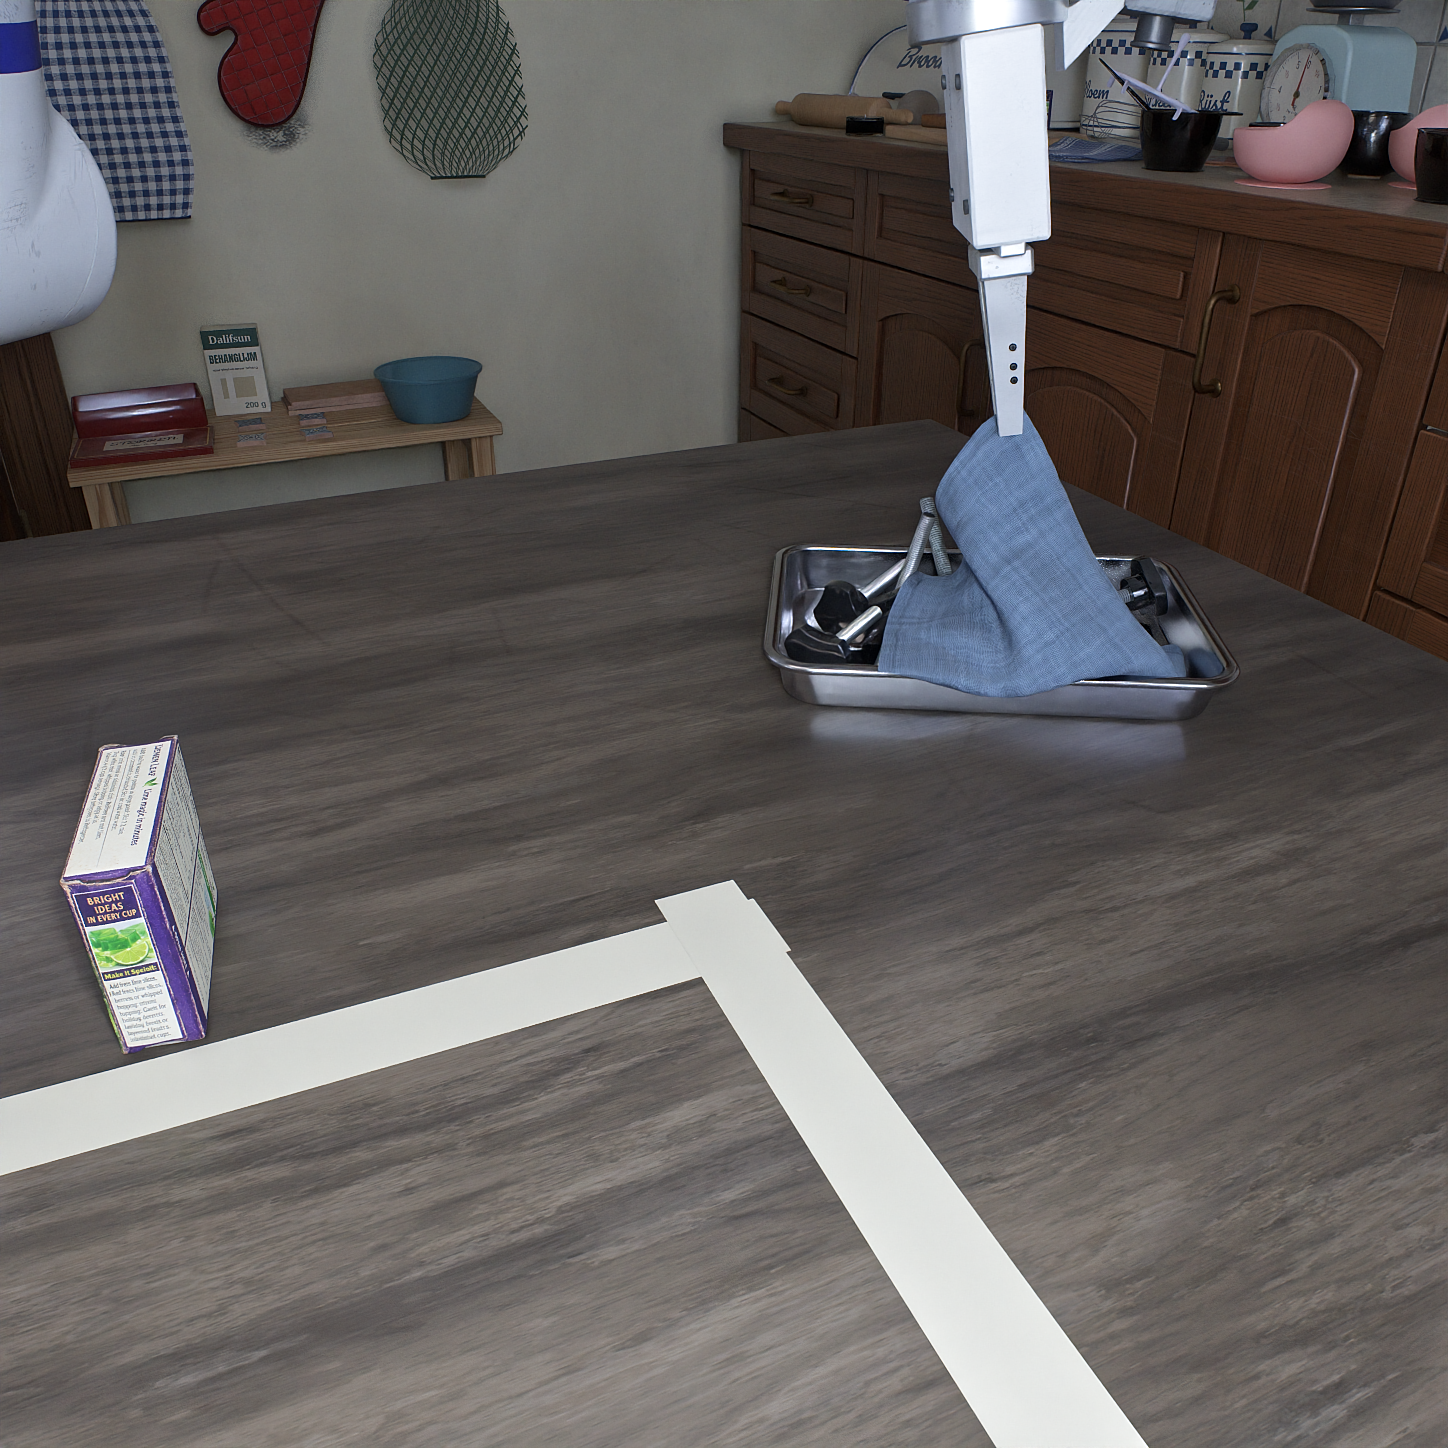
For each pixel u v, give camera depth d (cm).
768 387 247.2
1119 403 153.5
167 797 40.1
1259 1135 36.5
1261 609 70.9
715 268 246.5
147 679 62.6
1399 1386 29.4
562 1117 37.2
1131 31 194.7
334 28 199.8
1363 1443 28.2
